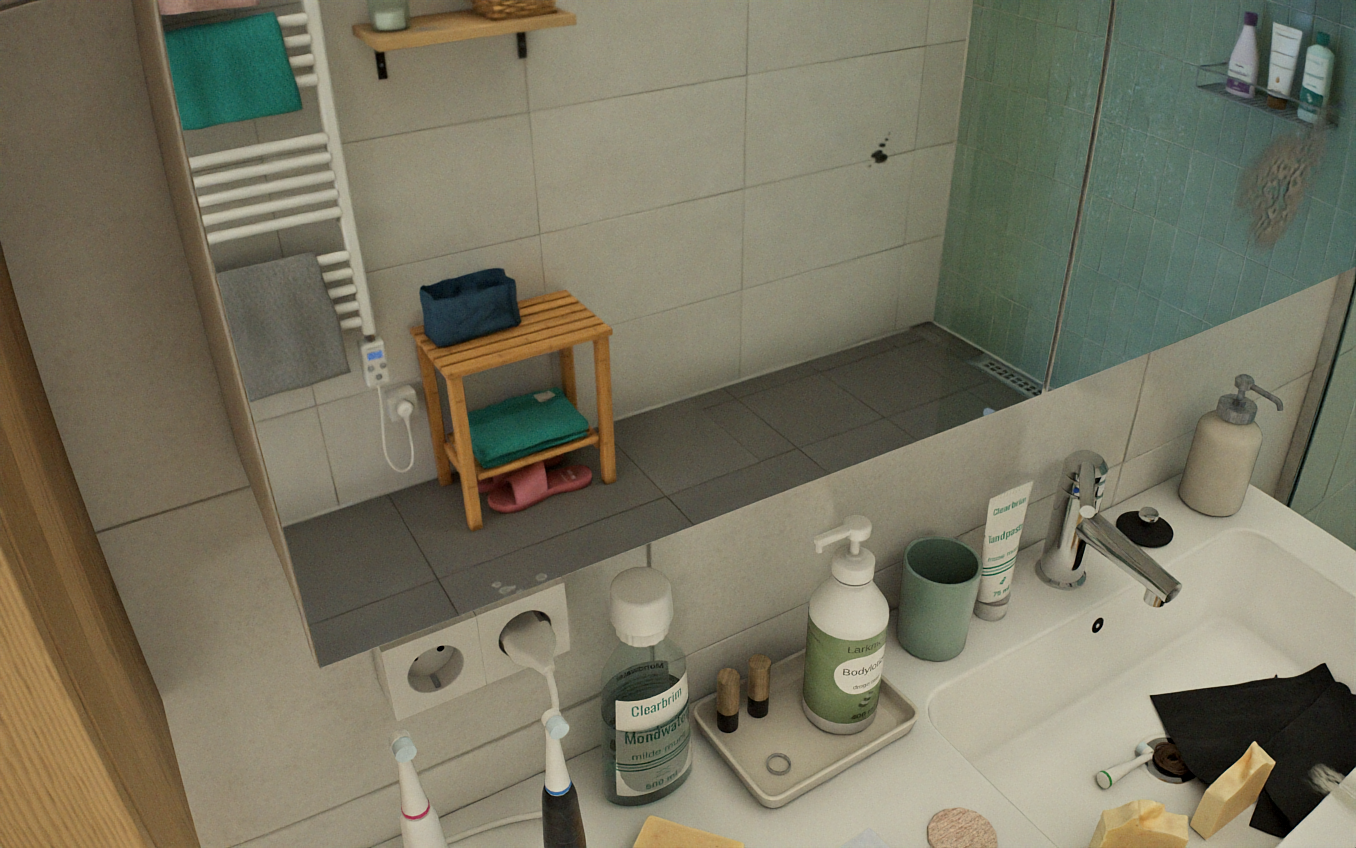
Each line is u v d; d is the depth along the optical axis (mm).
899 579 1024
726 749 865
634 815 836
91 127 489
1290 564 1095
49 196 492
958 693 964
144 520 598
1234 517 1149
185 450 591
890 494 953
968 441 977
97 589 509
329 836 786
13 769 333
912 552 974
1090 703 1072
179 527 611
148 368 559
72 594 417
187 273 547
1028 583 1066
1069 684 1054
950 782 857
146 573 612
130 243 525
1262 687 1065
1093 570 1080
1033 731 1040
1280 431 1342
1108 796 969
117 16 472
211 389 583
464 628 704
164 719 625
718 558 870
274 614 672
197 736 683
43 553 375
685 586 865
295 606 678
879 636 844
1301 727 996
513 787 861
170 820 475
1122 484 1168
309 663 704
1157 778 983
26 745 333
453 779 827
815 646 861
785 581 931
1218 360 1158
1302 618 1085
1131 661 1104
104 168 501
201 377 577
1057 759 1011
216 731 689
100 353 541
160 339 555
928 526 1007
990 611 1012
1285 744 982
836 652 847
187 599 635
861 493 930
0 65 450
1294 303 1203
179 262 543
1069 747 1024
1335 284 1248
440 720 792
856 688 865
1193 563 1111
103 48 475
